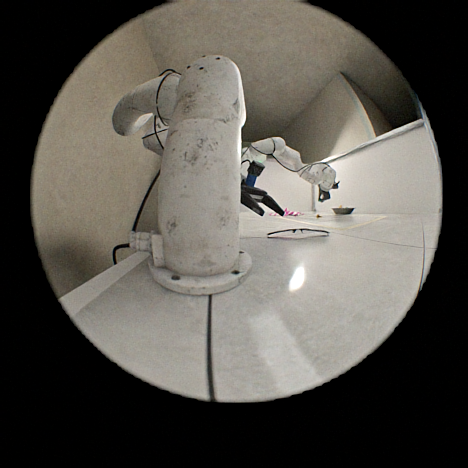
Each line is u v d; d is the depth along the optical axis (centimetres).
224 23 33.9
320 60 61.3
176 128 10.4
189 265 9.3
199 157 10.1
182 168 9.8
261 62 88.8
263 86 130.3
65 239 18.2
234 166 12.2
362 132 71.7
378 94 52.7
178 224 9.6
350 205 86.1
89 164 41.9
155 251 9.7
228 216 11.3
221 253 10.5
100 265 44.9
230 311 6.3
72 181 27.8
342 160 94.2
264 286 9.5
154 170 145.7
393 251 7.0
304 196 141.1
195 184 9.9
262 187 133.7
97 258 44.0
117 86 40.6
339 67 57.1
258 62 89.4
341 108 89.8
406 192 27.6
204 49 68.1
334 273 9.2
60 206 17.6
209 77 10.4
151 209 141.9
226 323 5.1
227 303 7.2
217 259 10.2
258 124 230.8
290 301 6.9
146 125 106.8
